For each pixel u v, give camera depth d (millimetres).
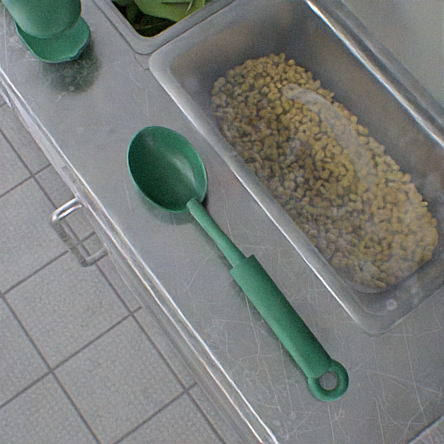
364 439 528
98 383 1424
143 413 1404
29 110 624
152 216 589
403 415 534
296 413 535
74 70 637
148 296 879
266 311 540
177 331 797
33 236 1531
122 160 606
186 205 574
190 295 566
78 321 1467
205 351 563
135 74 635
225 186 598
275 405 537
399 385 542
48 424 1397
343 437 529
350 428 531
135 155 584
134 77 634
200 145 611
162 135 588
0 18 656
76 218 1545
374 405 537
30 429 1393
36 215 1547
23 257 1514
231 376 544
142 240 582
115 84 632
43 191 1566
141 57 639
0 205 1555
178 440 1387
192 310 562
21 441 1386
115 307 1477
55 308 1476
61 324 1465
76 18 597
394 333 556
